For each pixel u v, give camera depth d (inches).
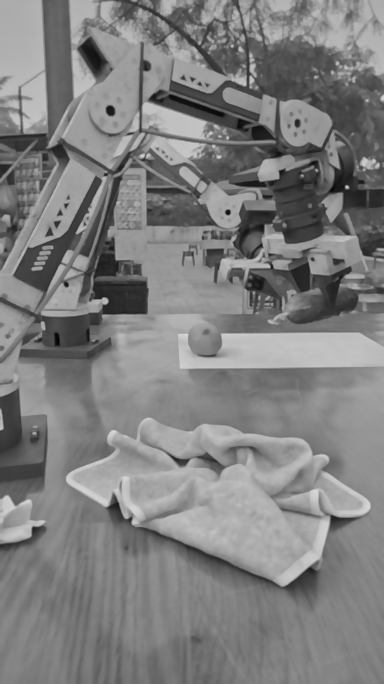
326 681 11.45
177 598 14.00
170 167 36.59
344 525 17.40
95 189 21.92
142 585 14.51
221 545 15.28
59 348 39.81
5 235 230.44
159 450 21.16
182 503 17.65
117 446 21.90
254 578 14.79
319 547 16.02
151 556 15.78
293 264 30.47
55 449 23.33
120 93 21.65
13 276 21.10
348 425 26.09
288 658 12.06
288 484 18.27
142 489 17.78
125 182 300.79
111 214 40.24
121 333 48.35
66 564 15.41
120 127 21.90
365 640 12.58
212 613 13.46
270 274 33.15
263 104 25.16
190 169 36.38
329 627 12.99
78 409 28.39
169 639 12.62
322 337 46.42
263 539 14.94
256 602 13.85
